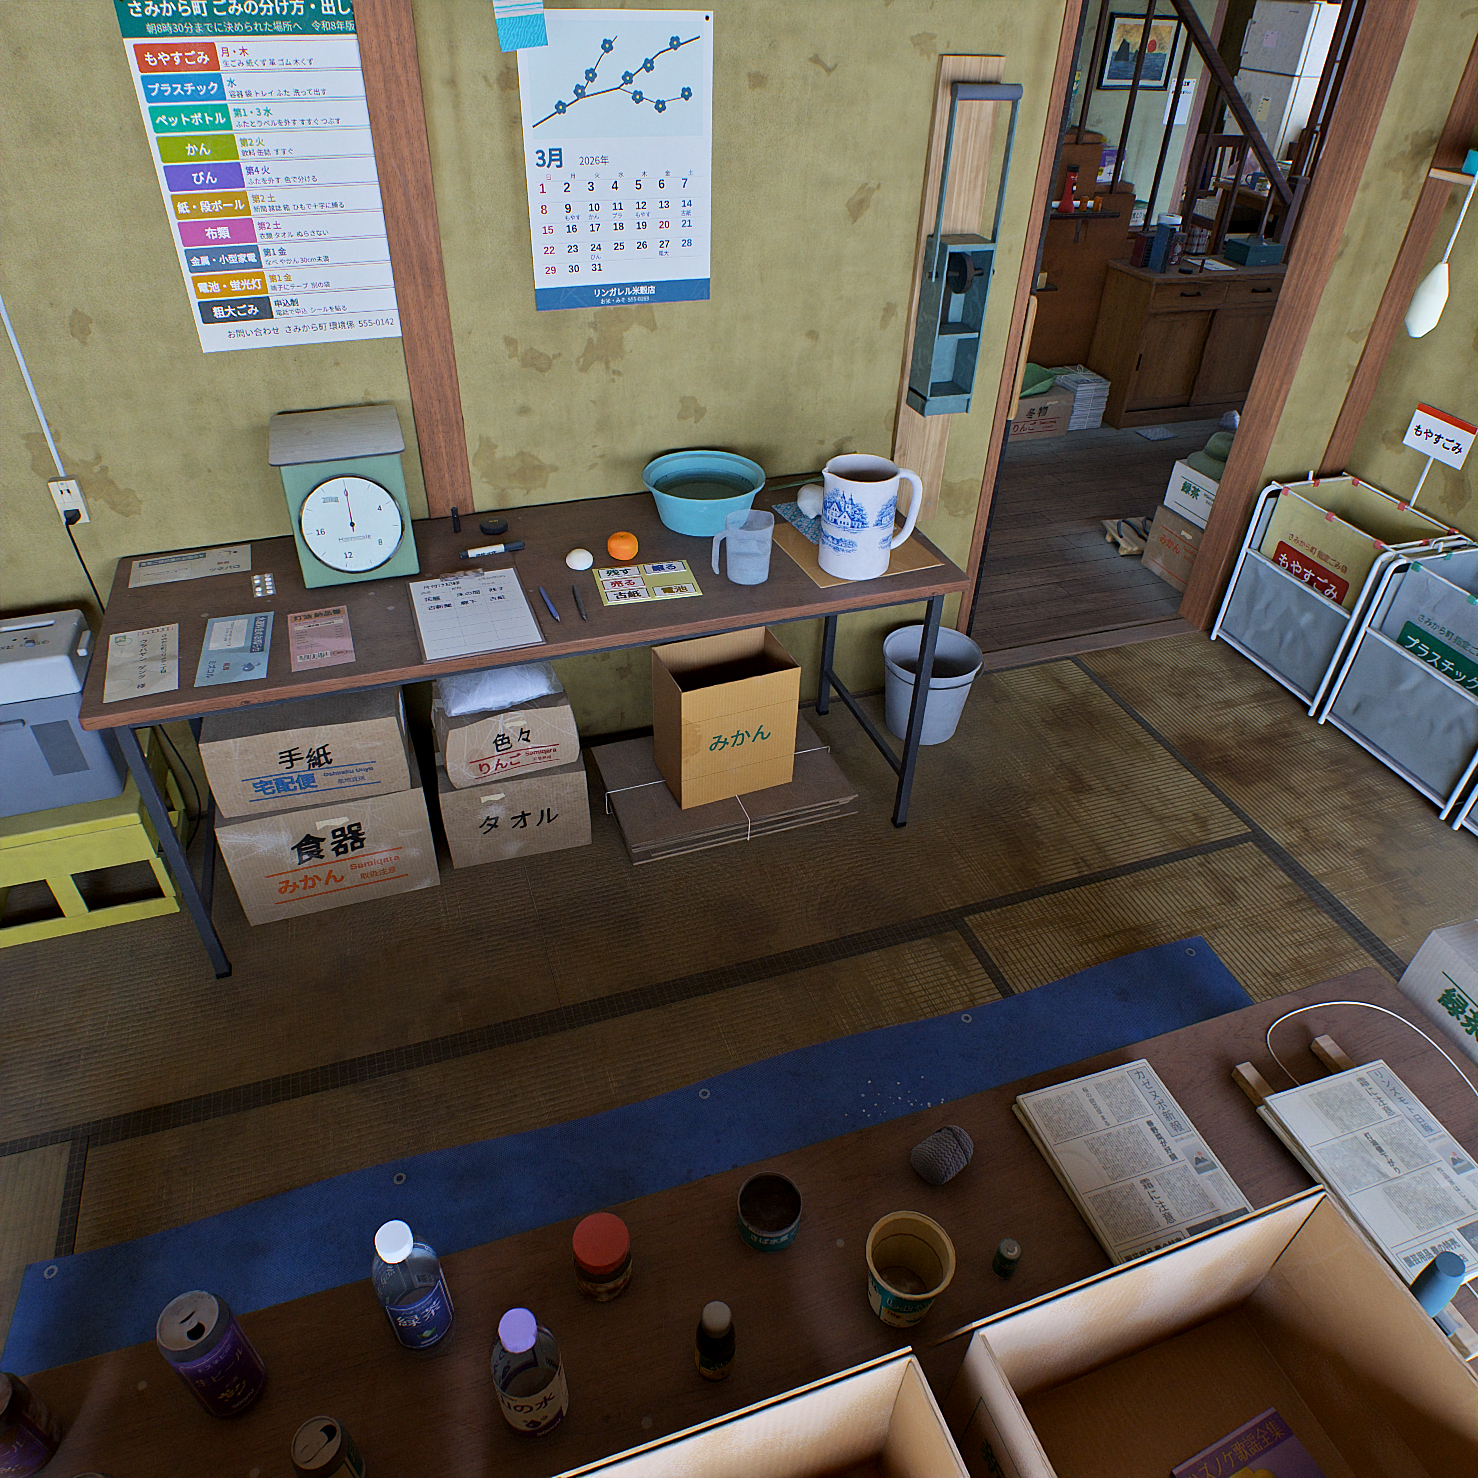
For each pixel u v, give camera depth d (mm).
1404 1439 946
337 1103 1960
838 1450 964
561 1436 1043
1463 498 2858
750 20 1968
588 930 2326
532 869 2473
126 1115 1921
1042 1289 1175
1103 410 4864
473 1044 2076
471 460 2302
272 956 2238
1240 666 3274
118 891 2374
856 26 2035
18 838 2088
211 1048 2047
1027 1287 1177
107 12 1648
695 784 2521
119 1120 1913
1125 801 2732
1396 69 2463
